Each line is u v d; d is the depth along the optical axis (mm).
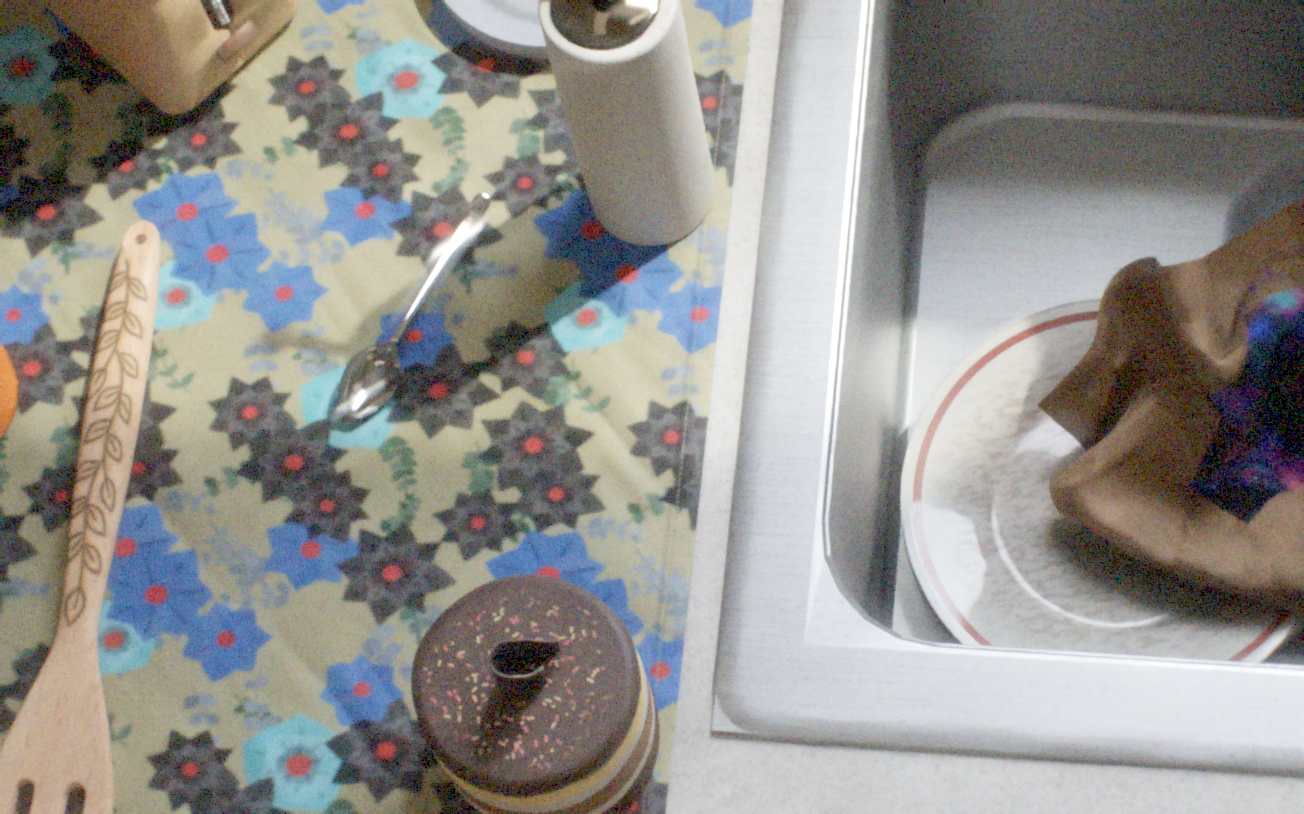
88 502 1167
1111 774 1091
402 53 1247
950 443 1317
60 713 1138
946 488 1310
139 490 1180
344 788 1122
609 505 1155
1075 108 1401
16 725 1138
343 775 1124
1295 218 1307
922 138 1392
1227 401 1243
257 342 1201
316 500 1170
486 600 1064
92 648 1147
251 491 1175
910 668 1113
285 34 1257
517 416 1175
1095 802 1087
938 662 1113
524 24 1240
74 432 1194
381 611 1148
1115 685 1101
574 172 1215
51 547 1175
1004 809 1090
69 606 1153
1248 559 1256
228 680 1144
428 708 1050
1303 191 1365
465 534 1157
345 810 1118
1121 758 1090
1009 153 1398
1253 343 1231
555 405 1175
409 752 1124
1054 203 1385
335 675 1140
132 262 1205
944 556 1296
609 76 1063
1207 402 1288
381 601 1150
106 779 1126
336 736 1130
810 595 1129
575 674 1049
